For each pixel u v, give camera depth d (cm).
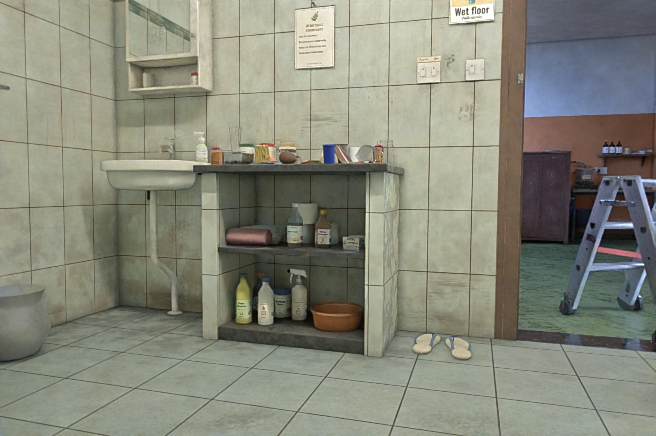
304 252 212.2
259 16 256.4
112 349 211.8
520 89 221.6
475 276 231.8
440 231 235.4
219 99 265.4
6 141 219.2
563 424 146.5
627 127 702.5
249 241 226.6
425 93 234.1
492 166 227.1
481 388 172.7
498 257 228.0
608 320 265.2
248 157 229.8
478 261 231.0
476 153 228.9
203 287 226.2
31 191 232.1
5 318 192.9
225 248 223.1
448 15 229.3
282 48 253.6
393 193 222.7
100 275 276.1
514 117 223.0
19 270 226.9
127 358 200.7
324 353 208.5
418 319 240.6
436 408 156.6
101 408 155.0
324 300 254.1
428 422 147.1
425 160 235.7
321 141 250.2
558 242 668.9
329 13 245.0
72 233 256.3
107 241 280.8
